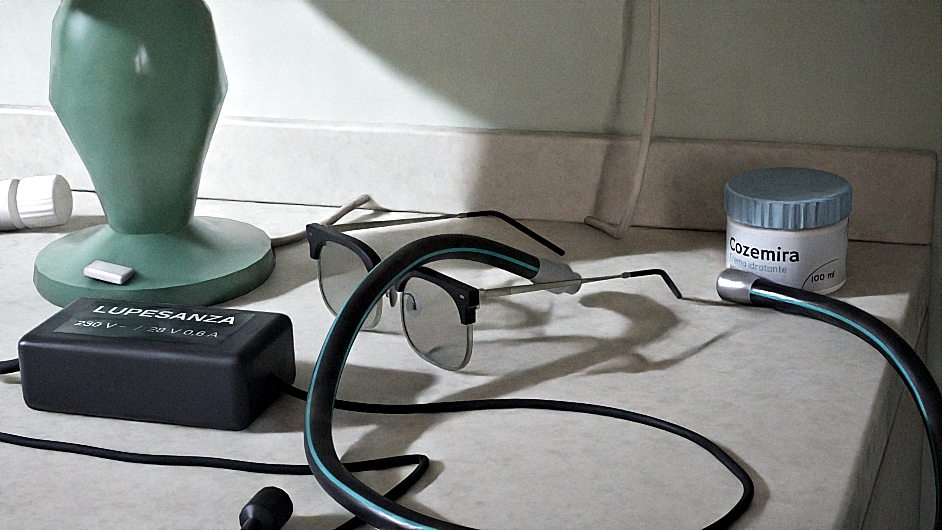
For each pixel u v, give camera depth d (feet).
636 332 3.063
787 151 3.427
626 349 2.996
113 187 3.265
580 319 3.126
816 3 3.379
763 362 2.926
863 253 3.382
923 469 3.594
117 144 3.199
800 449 2.628
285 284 3.337
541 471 2.592
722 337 3.029
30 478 2.629
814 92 3.431
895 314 3.097
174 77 3.171
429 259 2.937
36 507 2.543
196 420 2.752
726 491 2.515
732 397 2.805
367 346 3.047
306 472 2.603
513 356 2.985
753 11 3.418
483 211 3.374
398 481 2.578
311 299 3.261
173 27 3.161
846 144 3.443
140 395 2.767
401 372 2.940
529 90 3.596
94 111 3.165
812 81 3.426
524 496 2.522
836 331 3.036
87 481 2.613
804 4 3.386
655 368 2.919
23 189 3.623
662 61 3.499
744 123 3.489
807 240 3.131
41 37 3.882
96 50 3.144
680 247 3.448
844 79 3.407
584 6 3.511
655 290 3.242
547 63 3.568
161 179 3.255
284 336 2.837
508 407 2.796
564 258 3.414
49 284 3.271
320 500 2.533
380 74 3.679
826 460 2.593
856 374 2.869
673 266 3.354
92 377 2.783
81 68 3.162
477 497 2.524
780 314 3.115
